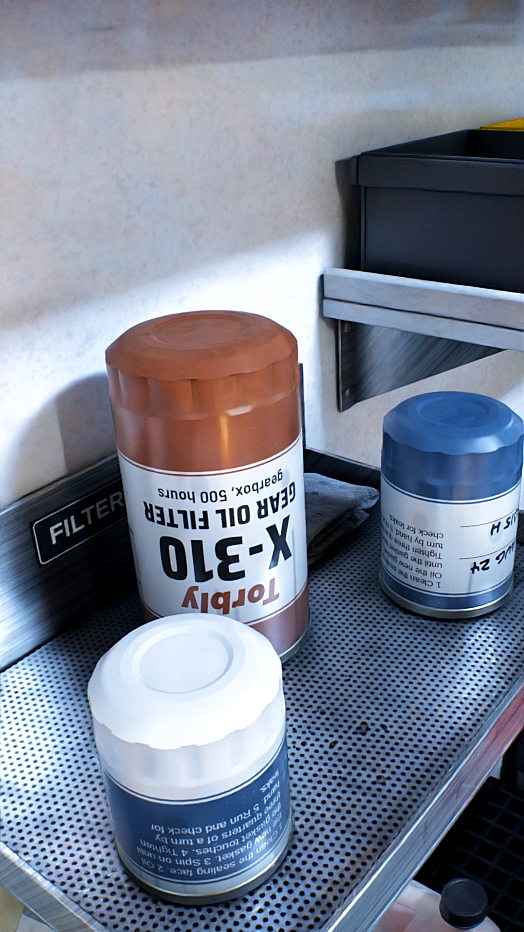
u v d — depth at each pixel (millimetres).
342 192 609
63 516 465
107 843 353
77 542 478
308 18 534
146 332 401
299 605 449
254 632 332
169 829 305
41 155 408
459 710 414
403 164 555
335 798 370
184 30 458
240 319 414
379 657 455
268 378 379
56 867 345
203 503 391
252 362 373
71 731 414
